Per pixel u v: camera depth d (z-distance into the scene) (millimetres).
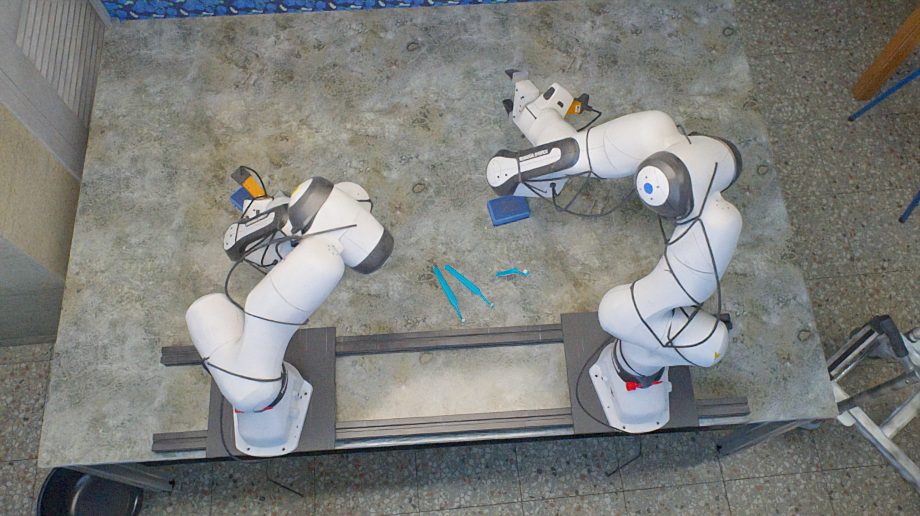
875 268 2738
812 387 1821
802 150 2932
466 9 2271
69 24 2317
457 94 2150
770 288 1922
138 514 2349
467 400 1803
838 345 2621
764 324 1883
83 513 2383
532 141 1618
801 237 2784
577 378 1779
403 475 2438
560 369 1834
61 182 2183
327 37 2226
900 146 2942
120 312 1884
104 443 1757
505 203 1973
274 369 1408
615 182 2040
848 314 2667
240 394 1381
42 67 2134
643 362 1557
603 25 2251
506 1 2276
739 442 2278
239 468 2443
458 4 2274
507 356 1846
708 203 1285
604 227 1987
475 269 1937
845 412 2248
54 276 2114
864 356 2415
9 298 2227
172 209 1999
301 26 2242
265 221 1602
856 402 2094
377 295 1907
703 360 1437
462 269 1936
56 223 2133
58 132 2172
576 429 1731
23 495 2406
